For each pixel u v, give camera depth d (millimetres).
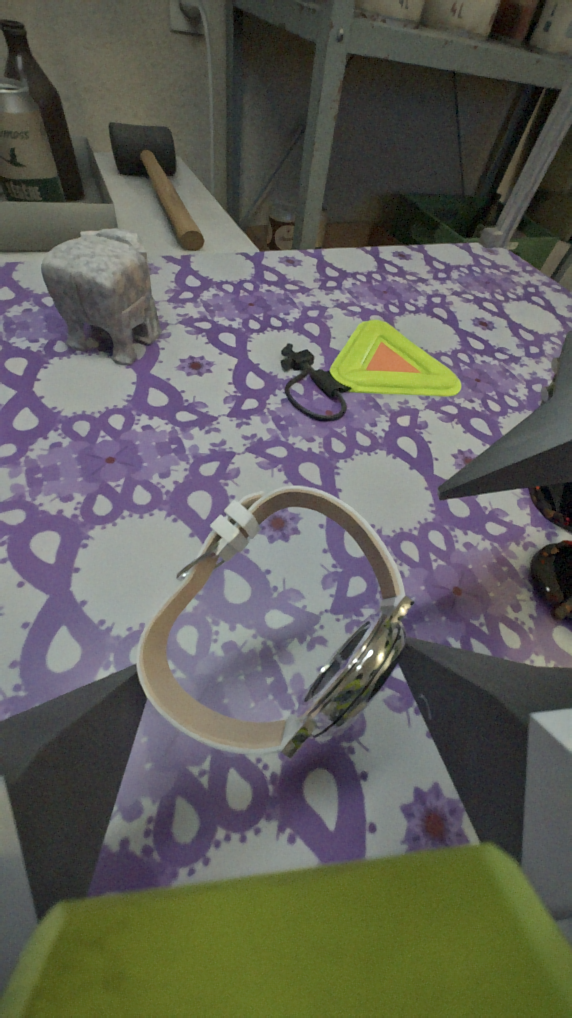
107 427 240
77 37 633
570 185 1118
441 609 203
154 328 292
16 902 51
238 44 699
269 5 564
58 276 232
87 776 71
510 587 217
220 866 134
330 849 141
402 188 1062
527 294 451
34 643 165
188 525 209
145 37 663
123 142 594
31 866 54
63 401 247
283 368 298
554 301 451
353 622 191
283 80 783
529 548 235
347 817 147
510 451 119
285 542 212
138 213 560
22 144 410
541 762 54
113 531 200
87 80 673
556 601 207
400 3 513
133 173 638
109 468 222
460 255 489
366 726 166
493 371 344
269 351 311
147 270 260
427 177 1068
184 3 638
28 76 643
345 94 844
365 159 964
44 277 235
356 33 490
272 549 208
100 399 252
